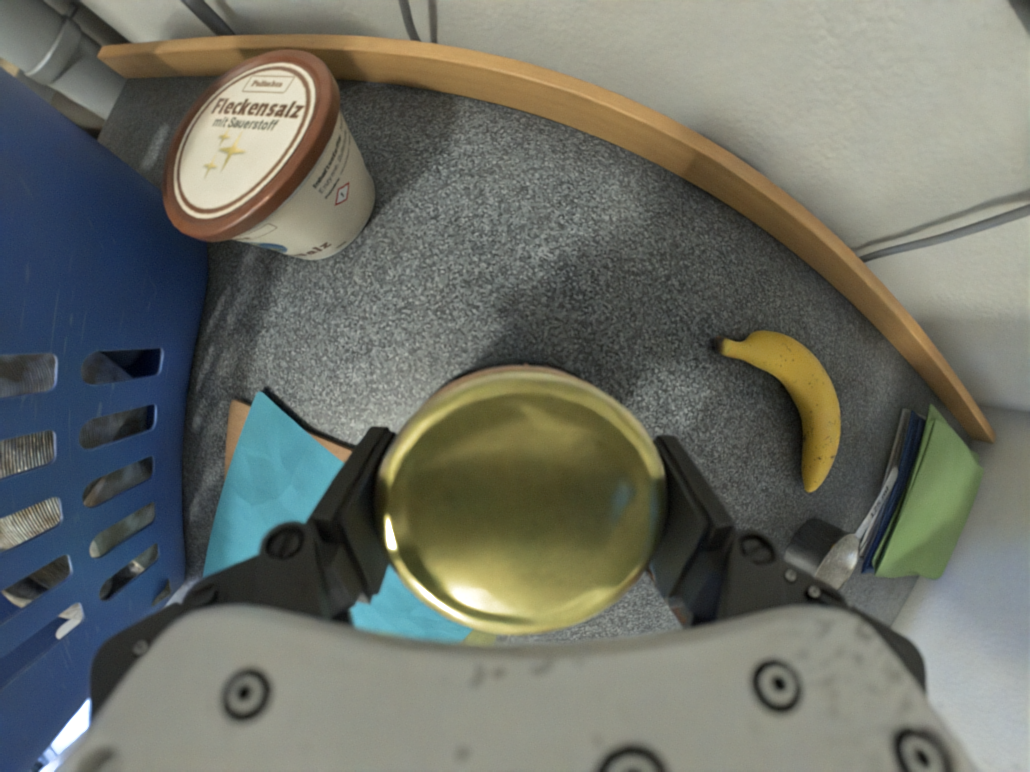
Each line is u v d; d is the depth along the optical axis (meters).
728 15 0.093
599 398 0.072
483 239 0.186
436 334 0.190
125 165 0.086
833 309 0.208
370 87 0.167
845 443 0.221
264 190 0.088
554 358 0.196
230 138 0.084
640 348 0.199
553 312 0.193
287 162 0.089
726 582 0.050
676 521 0.073
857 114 0.103
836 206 0.180
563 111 0.166
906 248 0.143
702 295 0.198
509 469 0.074
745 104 0.145
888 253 0.160
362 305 0.185
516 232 0.187
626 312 0.196
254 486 0.184
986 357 0.181
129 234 0.092
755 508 0.218
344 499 0.062
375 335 0.187
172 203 0.084
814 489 0.203
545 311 0.193
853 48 0.073
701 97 0.158
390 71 0.153
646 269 0.194
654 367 0.200
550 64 0.176
